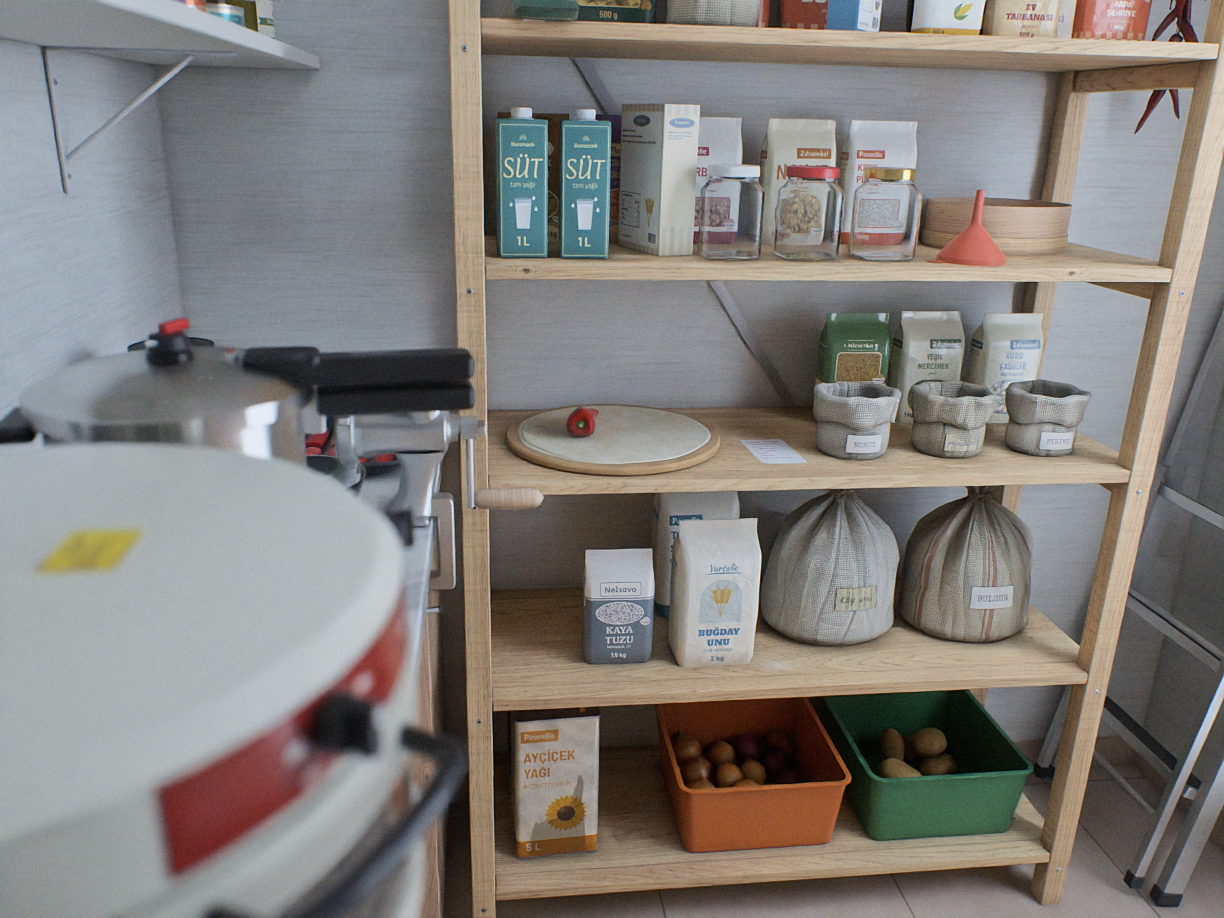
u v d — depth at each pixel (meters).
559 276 1.354
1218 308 1.921
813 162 1.602
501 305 1.757
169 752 0.360
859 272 1.402
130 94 1.458
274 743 0.393
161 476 0.598
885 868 1.769
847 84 1.701
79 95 1.273
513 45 1.405
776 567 1.753
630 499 1.909
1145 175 1.816
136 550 0.492
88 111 1.301
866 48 1.316
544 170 1.375
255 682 0.395
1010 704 2.175
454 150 1.284
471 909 1.803
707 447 1.583
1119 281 1.453
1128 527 1.592
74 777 0.340
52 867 0.335
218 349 0.951
